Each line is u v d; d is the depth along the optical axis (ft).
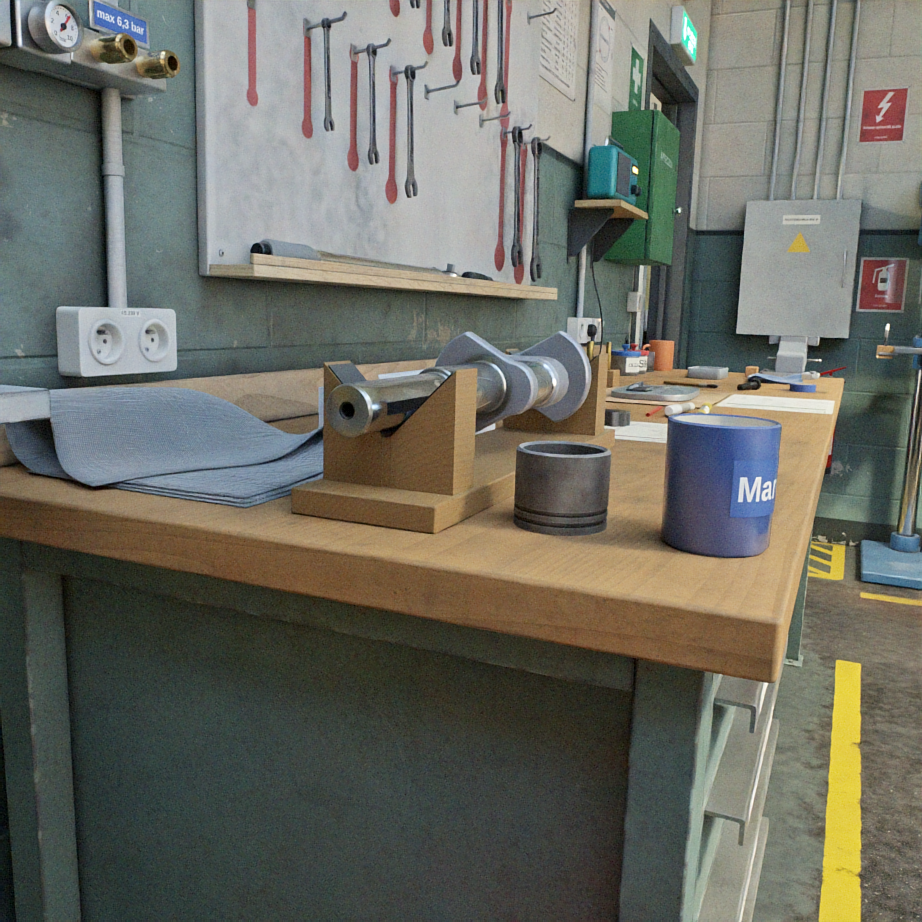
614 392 5.713
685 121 13.083
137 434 2.806
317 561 1.997
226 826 2.632
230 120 3.652
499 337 6.798
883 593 11.404
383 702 2.326
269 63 3.846
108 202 3.120
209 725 2.600
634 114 8.954
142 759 2.740
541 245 7.468
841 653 9.281
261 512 2.287
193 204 3.584
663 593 1.720
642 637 1.702
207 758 2.623
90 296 3.149
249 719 2.530
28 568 2.635
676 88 12.276
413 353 5.504
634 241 9.142
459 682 2.219
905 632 9.973
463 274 5.773
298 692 2.441
